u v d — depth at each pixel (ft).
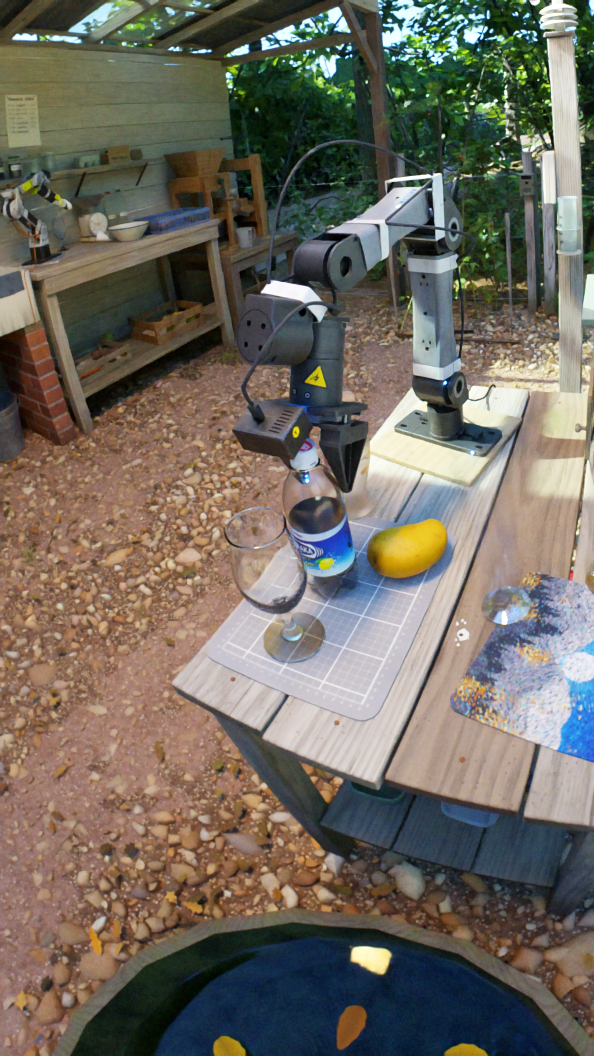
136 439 6.954
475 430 2.843
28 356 6.285
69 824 1.503
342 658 1.449
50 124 8.225
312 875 1.567
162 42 10.987
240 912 1.243
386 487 2.475
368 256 2.015
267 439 1.495
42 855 1.191
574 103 3.835
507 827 1.523
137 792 1.955
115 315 9.730
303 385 1.769
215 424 7.480
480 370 8.879
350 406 1.814
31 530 4.616
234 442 7.000
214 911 1.192
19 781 1.689
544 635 1.499
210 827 1.840
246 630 1.553
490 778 0.977
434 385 2.661
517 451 2.705
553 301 10.941
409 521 2.209
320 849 1.783
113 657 3.159
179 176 10.979
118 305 9.826
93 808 1.708
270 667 1.392
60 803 1.648
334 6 11.599
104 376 7.692
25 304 6.163
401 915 1.340
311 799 1.575
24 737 2.104
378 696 1.291
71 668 2.953
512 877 1.227
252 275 12.966
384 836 1.499
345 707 1.245
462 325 2.737
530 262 11.322
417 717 1.213
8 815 1.375
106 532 4.862
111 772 2.057
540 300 11.867
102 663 3.087
